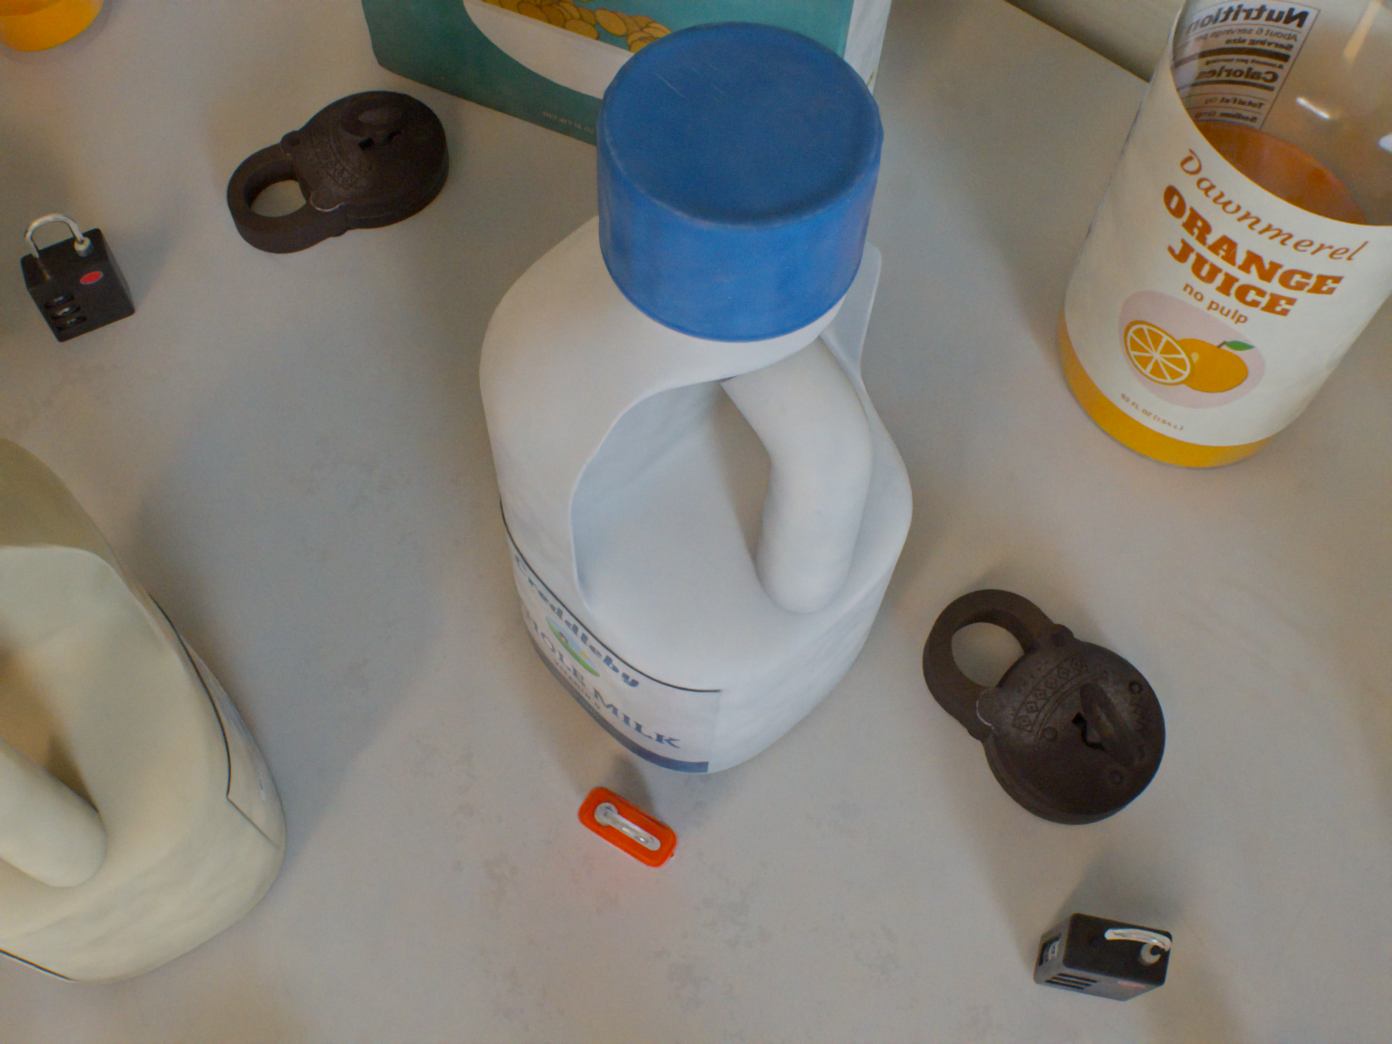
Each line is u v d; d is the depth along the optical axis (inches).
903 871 18.29
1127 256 18.10
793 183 10.51
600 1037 17.34
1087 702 18.05
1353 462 20.93
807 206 10.42
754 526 15.54
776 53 11.04
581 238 13.11
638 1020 17.44
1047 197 22.78
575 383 12.69
